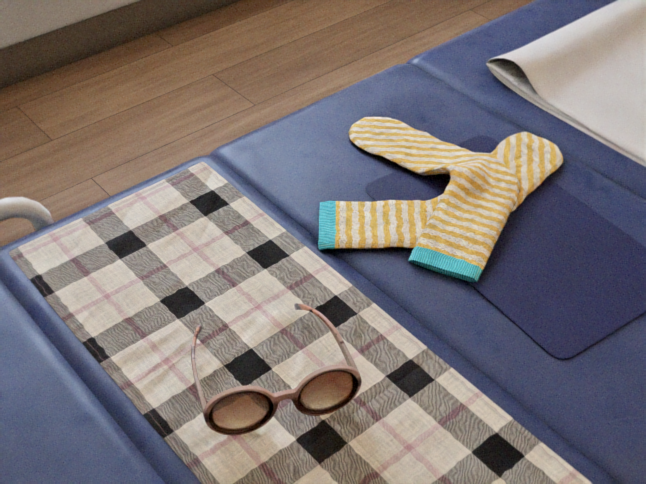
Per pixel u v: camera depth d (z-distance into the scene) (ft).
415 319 2.996
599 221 3.345
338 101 3.946
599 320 2.970
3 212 3.448
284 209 3.414
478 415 2.682
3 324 2.946
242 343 2.888
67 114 6.906
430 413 2.686
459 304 3.029
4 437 2.615
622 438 2.628
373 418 2.669
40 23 7.108
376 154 3.635
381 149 3.626
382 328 2.941
